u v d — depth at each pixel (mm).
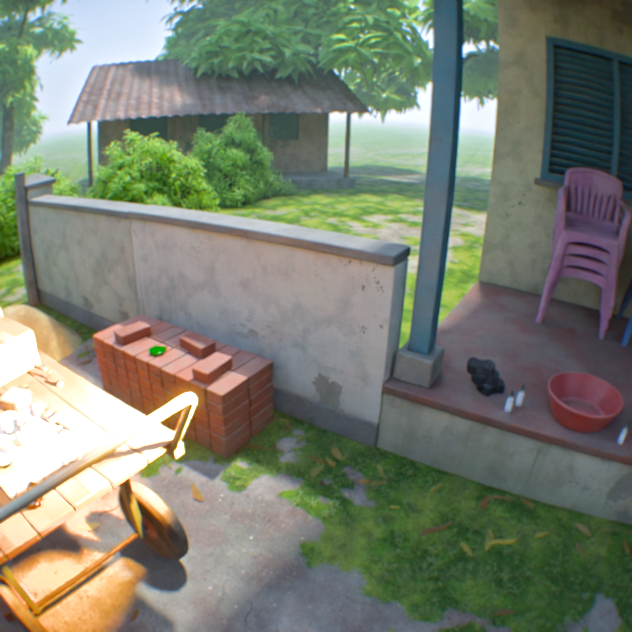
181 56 12001
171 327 2875
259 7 10860
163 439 1375
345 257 2201
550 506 2038
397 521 2012
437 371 2339
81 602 1420
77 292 3666
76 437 1336
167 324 2901
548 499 2044
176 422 2505
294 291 2428
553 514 1984
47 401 1496
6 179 5640
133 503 1563
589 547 1741
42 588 1418
